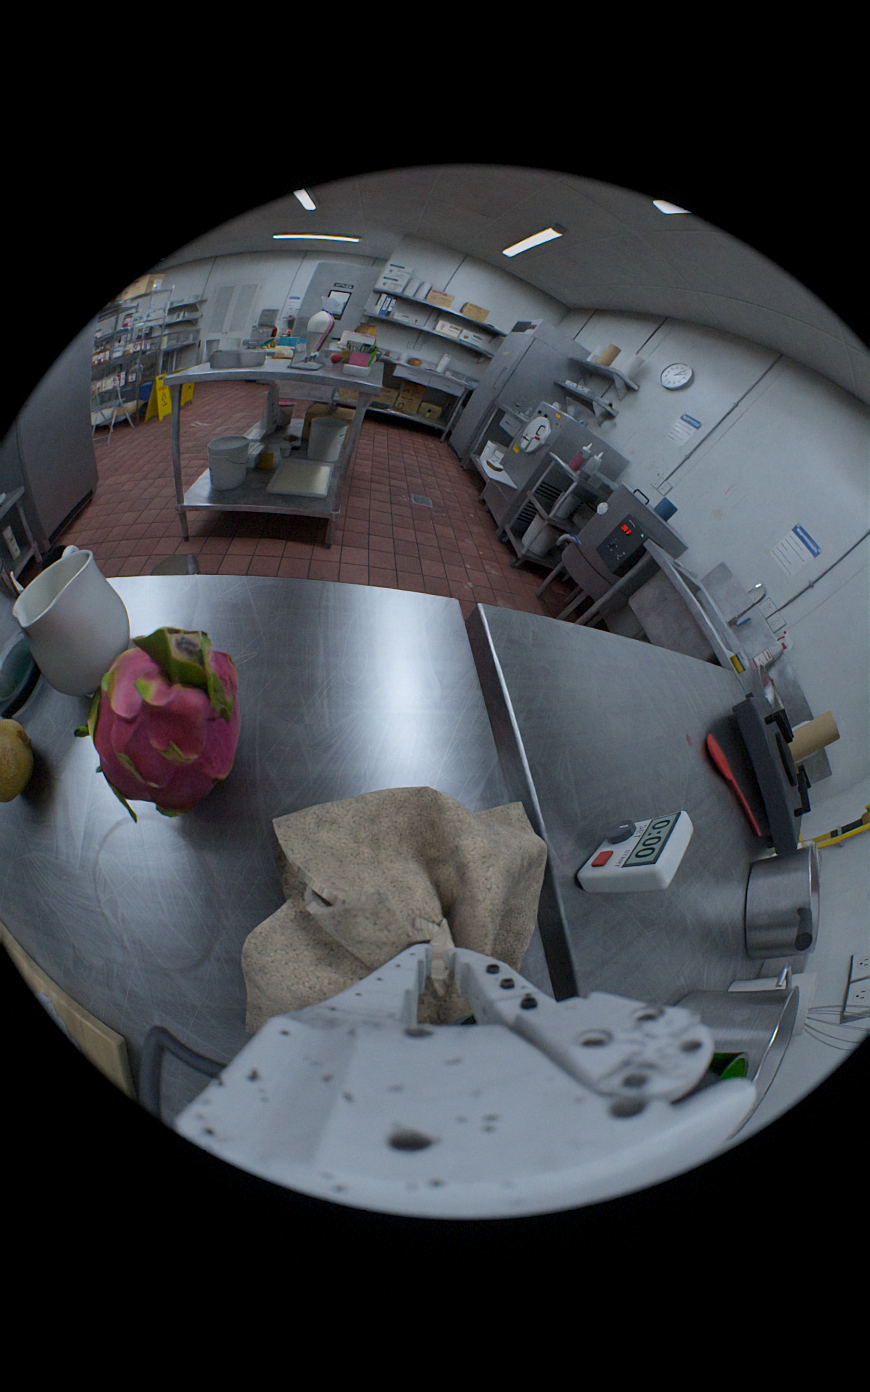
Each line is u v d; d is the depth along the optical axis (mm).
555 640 325
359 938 76
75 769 76
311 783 155
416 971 60
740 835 349
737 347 579
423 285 1331
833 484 531
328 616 212
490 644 276
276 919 93
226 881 107
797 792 474
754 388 680
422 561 1721
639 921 198
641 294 738
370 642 218
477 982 57
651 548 1093
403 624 240
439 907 118
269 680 170
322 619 208
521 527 2255
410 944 85
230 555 1146
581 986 150
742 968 215
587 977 155
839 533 602
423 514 2010
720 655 863
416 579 1618
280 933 87
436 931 87
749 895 284
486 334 2148
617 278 665
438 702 220
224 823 121
